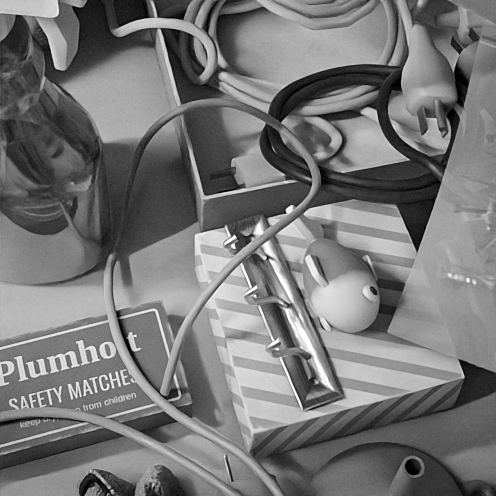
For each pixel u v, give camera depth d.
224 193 0.664
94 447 0.622
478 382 0.649
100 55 0.765
